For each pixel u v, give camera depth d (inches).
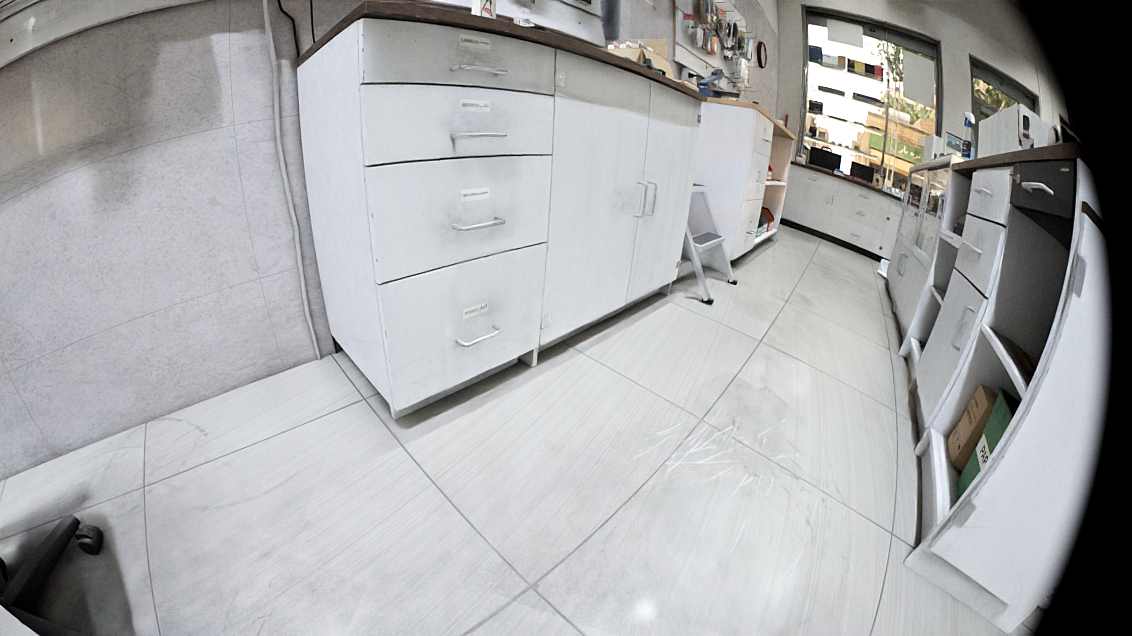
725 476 26.78
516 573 21.37
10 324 17.79
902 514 17.95
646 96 35.02
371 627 17.77
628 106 33.81
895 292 55.10
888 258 91.17
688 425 32.56
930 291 33.52
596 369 41.01
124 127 20.67
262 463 28.61
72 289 22.18
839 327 49.40
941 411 20.03
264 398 36.14
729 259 67.82
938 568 10.61
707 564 20.24
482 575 21.27
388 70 19.35
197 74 22.95
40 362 21.09
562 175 31.90
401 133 21.75
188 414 33.01
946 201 26.85
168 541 20.32
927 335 35.26
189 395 33.78
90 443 26.74
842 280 71.98
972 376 16.21
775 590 17.11
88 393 25.69
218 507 24.03
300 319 39.49
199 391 34.44
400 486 27.61
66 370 23.44
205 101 24.61
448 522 24.88
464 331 32.02
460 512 25.72
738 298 58.55
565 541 23.31
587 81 29.12
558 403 36.17
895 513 18.40
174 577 17.94
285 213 34.04
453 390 37.56
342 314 35.24
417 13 17.81
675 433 31.79
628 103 33.63
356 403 36.13
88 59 15.25
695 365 41.18
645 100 35.17
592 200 35.86
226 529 22.45
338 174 25.69
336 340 40.73
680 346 44.95
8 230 15.50
